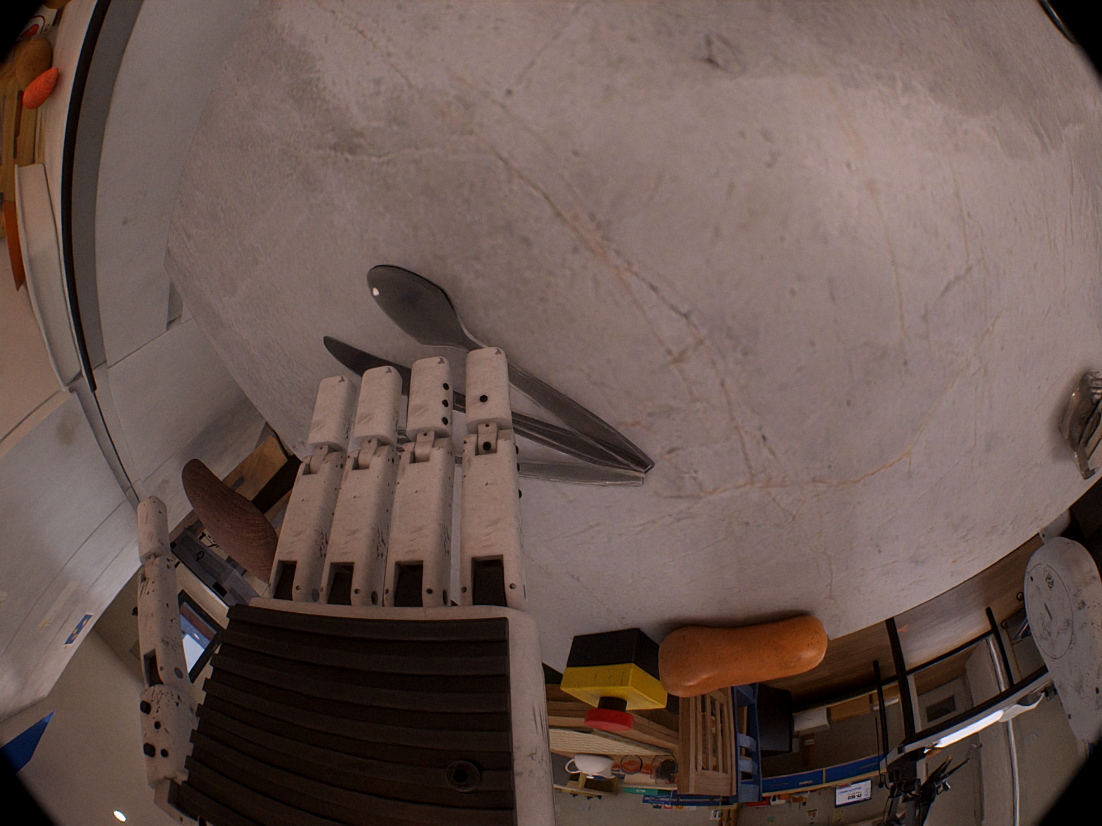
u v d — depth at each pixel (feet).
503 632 0.196
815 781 4.140
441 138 0.396
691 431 0.533
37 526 0.648
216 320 0.703
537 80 0.333
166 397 1.691
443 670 0.177
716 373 0.476
